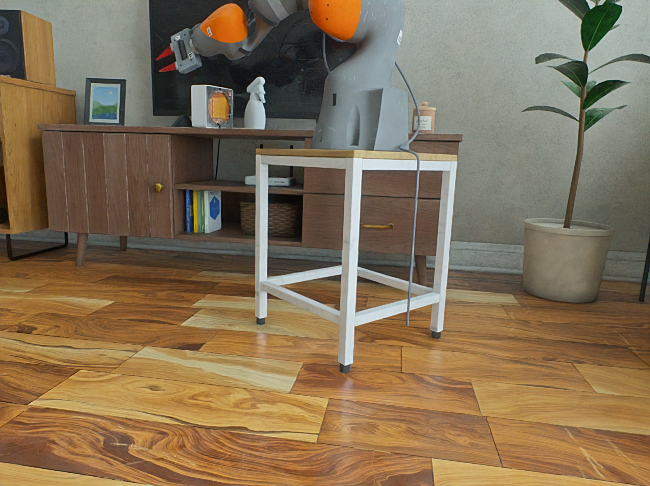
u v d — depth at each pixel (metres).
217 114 1.737
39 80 1.962
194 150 1.905
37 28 1.936
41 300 1.462
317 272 1.423
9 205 1.850
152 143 1.706
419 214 1.593
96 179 1.769
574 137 1.913
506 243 2.034
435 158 1.117
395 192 1.593
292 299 1.169
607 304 1.622
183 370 1.025
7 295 1.500
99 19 2.153
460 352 1.172
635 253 1.950
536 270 1.671
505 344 1.233
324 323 1.344
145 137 1.706
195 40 1.532
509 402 0.935
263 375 1.014
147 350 1.121
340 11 1.062
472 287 1.783
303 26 1.806
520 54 1.890
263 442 0.778
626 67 1.836
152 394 0.919
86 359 1.062
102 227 1.802
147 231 1.773
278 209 1.763
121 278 1.744
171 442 0.769
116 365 1.038
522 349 1.204
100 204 1.785
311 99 1.852
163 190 1.732
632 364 1.135
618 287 1.856
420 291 1.281
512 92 1.921
